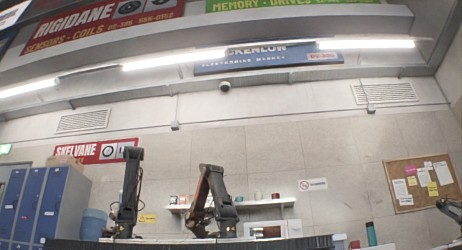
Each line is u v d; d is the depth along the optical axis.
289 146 3.021
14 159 3.487
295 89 3.411
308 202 2.674
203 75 3.738
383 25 3.651
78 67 4.294
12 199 2.593
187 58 3.031
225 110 3.384
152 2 4.868
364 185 2.668
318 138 3.021
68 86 4.083
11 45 5.322
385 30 3.726
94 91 3.910
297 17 3.645
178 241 0.979
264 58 3.673
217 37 3.960
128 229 1.037
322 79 3.410
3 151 3.567
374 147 2.864
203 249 0.912
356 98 3.199
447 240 2.207
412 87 3.175
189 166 3.059
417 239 2.286
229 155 3.064
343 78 3.384
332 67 3.265
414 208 2.434
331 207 2.611
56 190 2.581
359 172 2.748
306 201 2.682
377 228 2.424
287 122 3.181
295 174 2.846
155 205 2.873
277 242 0.893
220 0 4.558
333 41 2.846
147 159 3.177
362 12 3.558
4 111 3.790
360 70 3.249
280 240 0.897
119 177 3.103
